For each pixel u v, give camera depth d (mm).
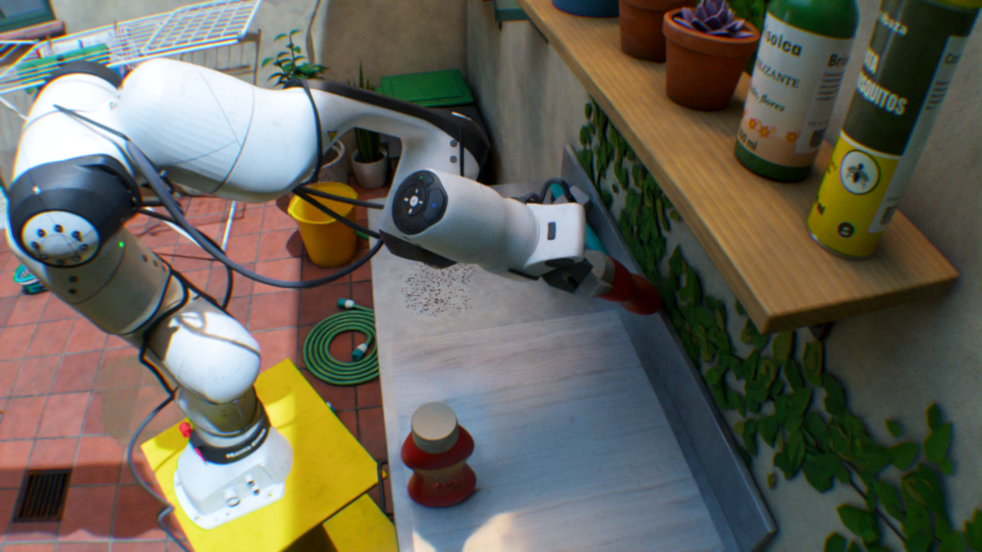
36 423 1697
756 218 398
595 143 1125
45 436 1663
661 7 553
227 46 2286
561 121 1322
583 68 589
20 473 1544
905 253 372
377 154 2707
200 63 2304
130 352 1968
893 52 278
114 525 1462
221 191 499
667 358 881
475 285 1070
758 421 663
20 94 2138
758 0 549
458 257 615
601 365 932
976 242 343
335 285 2251
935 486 384
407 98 2290
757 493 664
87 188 396
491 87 2090
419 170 597
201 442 819
